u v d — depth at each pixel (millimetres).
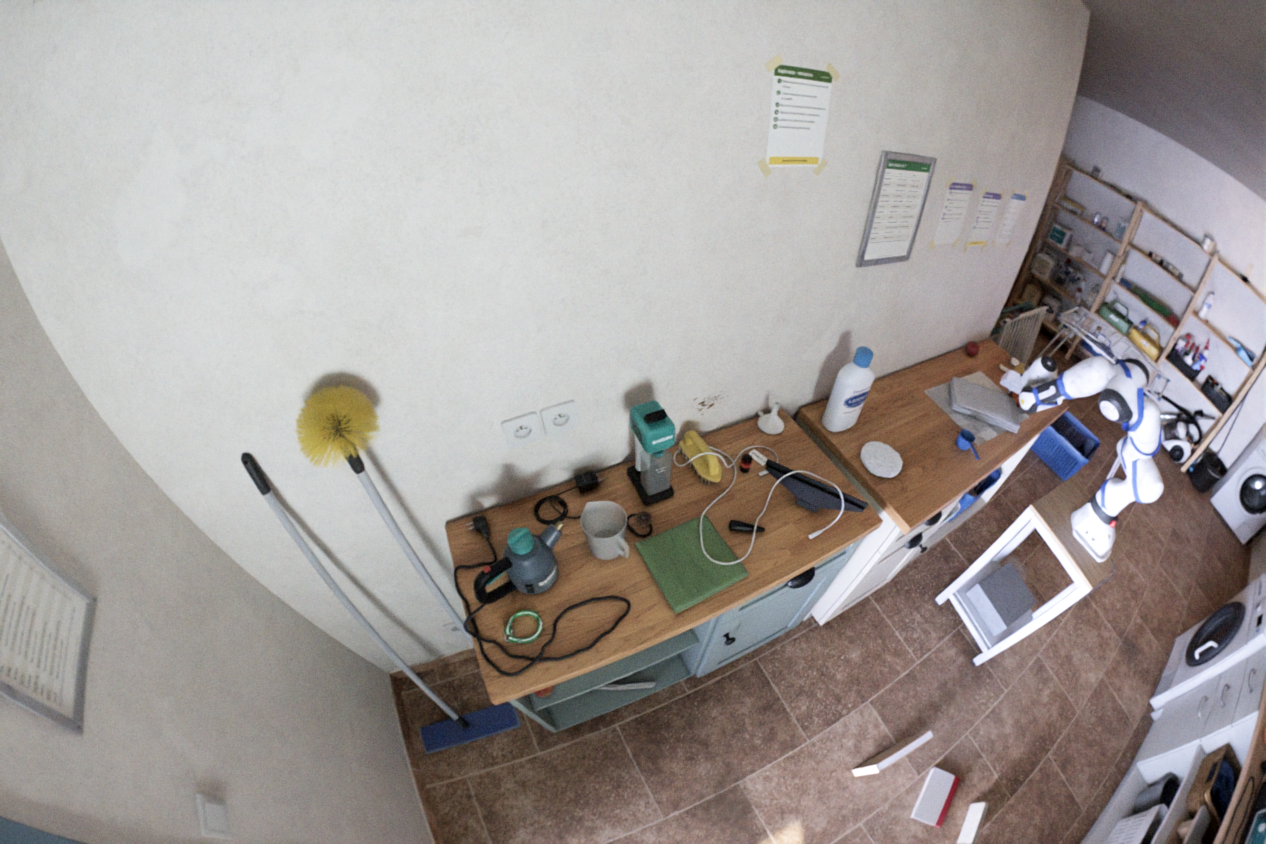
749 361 1179
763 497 1141
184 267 443
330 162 481
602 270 820
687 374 1113
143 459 566
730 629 1189
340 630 1209
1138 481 871
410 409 835
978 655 1583
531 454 1069
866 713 1481
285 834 521
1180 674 1046
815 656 1671
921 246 1153
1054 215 3016
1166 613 1475
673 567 995
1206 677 843
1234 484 1696
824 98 716
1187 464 2179
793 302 1095
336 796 779
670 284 907
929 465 1246
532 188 656
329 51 370
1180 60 451
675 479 1183
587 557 1025
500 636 886
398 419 837
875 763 1205
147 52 203
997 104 854
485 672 829
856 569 1365
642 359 1017
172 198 369
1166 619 1449
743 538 1058
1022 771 1168
